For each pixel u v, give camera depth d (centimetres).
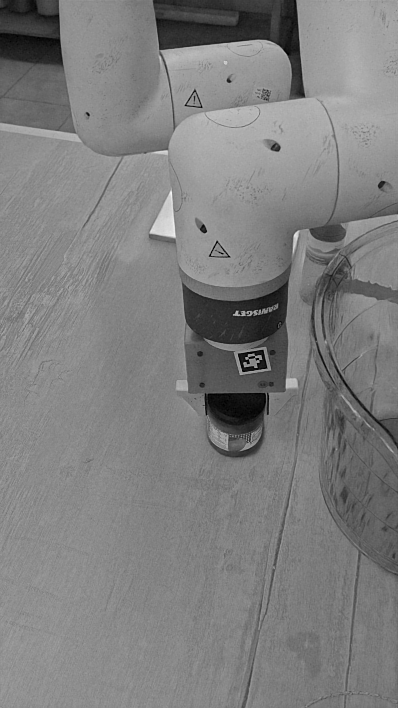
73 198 103.0
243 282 49.8
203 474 68.1
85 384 76.6
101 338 81.8
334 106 45.9
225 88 78.8
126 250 93.9
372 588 59.7
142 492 66.7
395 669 54.9
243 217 45.9
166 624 57.6
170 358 79.4
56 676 54.7
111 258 92.6
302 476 67.9
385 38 45.7
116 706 53.1
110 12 66.8
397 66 45.7
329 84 47.7
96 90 74.0
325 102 46.3
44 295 87.3
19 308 85.6
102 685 54.2
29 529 63.9
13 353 80.1
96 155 111.8
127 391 75.9
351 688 53.9
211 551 62.3
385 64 45.7
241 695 53.6
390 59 45.7
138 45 70.9
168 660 55.5
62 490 66.9
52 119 281.1
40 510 65.3
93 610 58.5
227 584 60.0
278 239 48.6
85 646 56.3
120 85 73.5
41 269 91.1
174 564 61.4
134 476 68.0
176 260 92.3
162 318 84.2
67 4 67.7
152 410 73.9
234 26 305.0
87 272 90.6
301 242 95.0
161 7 310.2
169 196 101.1
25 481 67.6
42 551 62.3
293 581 60.2
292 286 88.3
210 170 44.2
